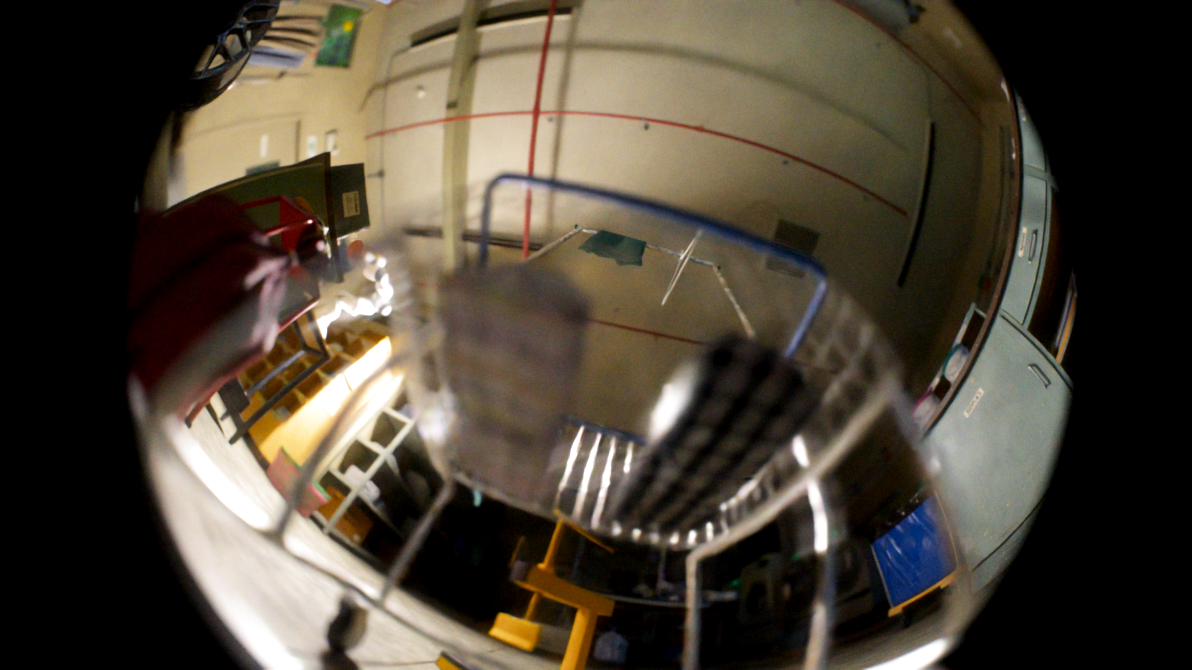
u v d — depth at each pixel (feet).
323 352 3.637
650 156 8.361
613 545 20.107
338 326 8.232
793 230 8.248
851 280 8.424
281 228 1.270
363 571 3.004
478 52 7.179
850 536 6.328
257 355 0.710
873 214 7.045
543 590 1.475
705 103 7.109
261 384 2.760
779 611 7.943
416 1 5.640
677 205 8.943
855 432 0.624
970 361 1.469
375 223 11.651
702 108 7.217
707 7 5.202
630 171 8.732
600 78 7.340
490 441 1.116
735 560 18.509
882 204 6.732
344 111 7.388
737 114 7.028
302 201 1.598
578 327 0.806
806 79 5.645
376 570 4.646
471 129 8.844
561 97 7.867
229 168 3.068
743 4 4.760
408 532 7.426
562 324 0.756
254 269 0.611
